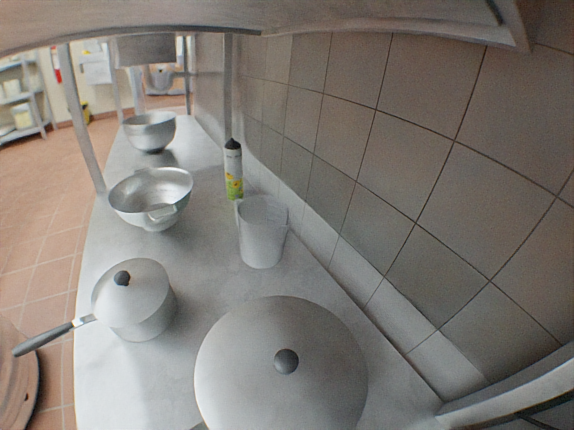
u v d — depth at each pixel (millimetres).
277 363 238
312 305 354
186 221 671
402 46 276
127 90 2418
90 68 1794
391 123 340
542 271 182
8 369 251
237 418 205
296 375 250
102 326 367
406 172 341
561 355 129
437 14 135
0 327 288
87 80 1844
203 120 1549
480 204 247
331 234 565
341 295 507
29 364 326
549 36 117
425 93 274
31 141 1793
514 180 201
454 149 262
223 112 868
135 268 399
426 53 250
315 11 218
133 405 267
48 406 306
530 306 196
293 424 203
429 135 289
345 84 398
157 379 314
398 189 363
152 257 540
